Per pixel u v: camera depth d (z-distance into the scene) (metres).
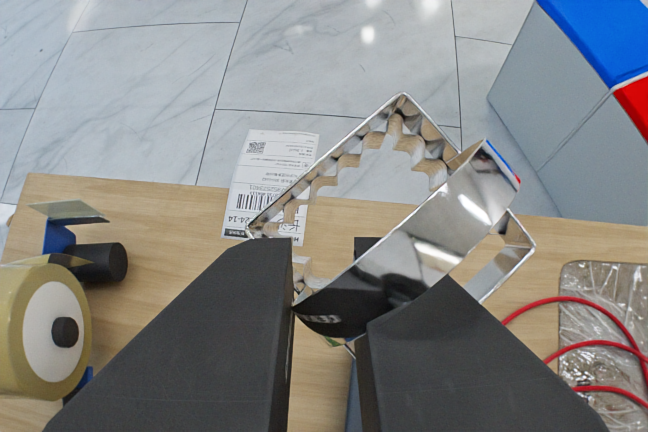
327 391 0.316
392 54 1.352
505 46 1.363
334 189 1.185
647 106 0.713
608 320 0.324
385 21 1.408
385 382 0.059
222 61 1.365
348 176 1.198
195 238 0.364
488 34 1.383
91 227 0.371
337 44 1.374
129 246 0.363
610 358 0.312
